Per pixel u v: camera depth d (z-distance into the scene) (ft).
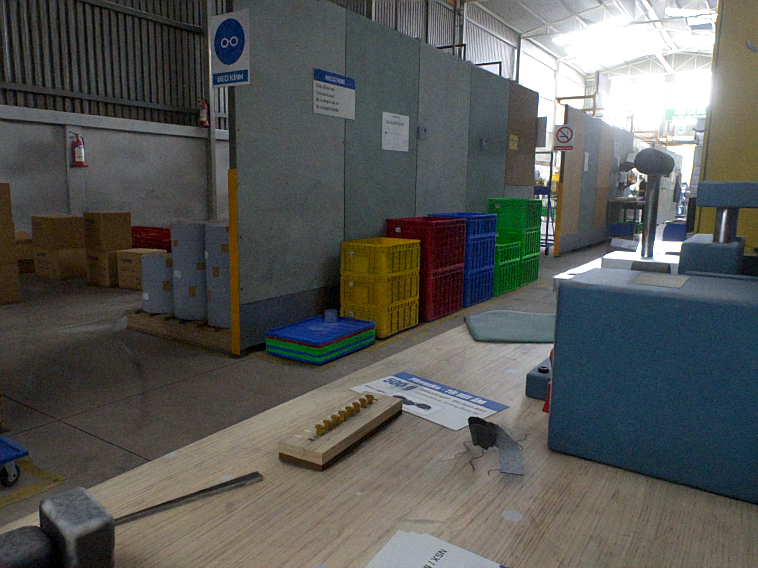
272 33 11.075
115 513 1.304
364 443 1.679
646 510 1.354
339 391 2.097
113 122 28.280
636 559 1.174
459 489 1.434
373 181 14.445
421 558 1.149
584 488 1.449
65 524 0.970
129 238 18.758
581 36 76.913
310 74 12.092
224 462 1.550
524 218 19.343
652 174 2.035
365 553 1.178
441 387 2.150
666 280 1.602
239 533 1.238
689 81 89.398
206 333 11.804
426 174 16.652
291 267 12.232
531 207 19.889
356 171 13.804
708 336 1.388
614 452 1.546
